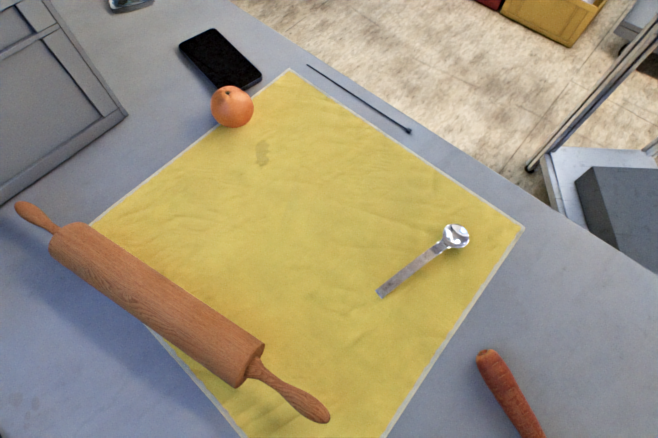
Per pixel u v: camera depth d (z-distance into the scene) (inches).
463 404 15.07
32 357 15.66
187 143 20.70
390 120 21.61
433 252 17.30
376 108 22.00
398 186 19.59
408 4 78.19
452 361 15.80
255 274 17.36
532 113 65.33
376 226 18.54
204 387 15.20
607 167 48.61
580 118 48.25
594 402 15.16
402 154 20.51
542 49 72.58
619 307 16.91
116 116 20.44
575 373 15.65
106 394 15.07
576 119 48.05
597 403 15.15
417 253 17.93
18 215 18.60
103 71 23.06
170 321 14.36
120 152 20.38
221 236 18.20
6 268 17.37
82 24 24.95
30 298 16.76
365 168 20.07
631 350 16.08
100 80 18.52
